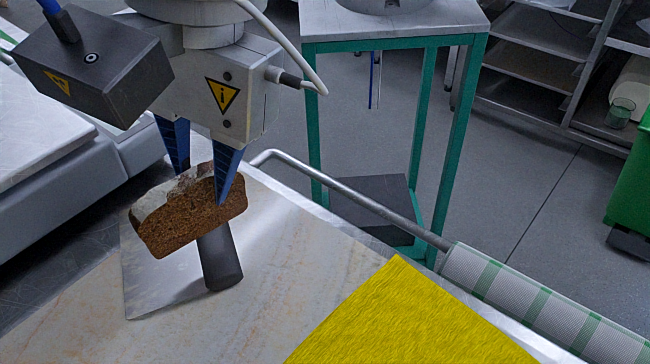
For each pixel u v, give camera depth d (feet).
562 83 6.327
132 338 1.493
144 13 0.941
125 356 1.453
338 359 1.419
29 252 1.750
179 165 1.372
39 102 1.820
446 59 8.041
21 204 1.603
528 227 5.484
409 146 6.525
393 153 6.435
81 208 1.799
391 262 1.655
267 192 1.918
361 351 1.434
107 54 0.815
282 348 1.456
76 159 1.705
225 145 1.226
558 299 1.568
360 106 7.193
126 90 0.813
